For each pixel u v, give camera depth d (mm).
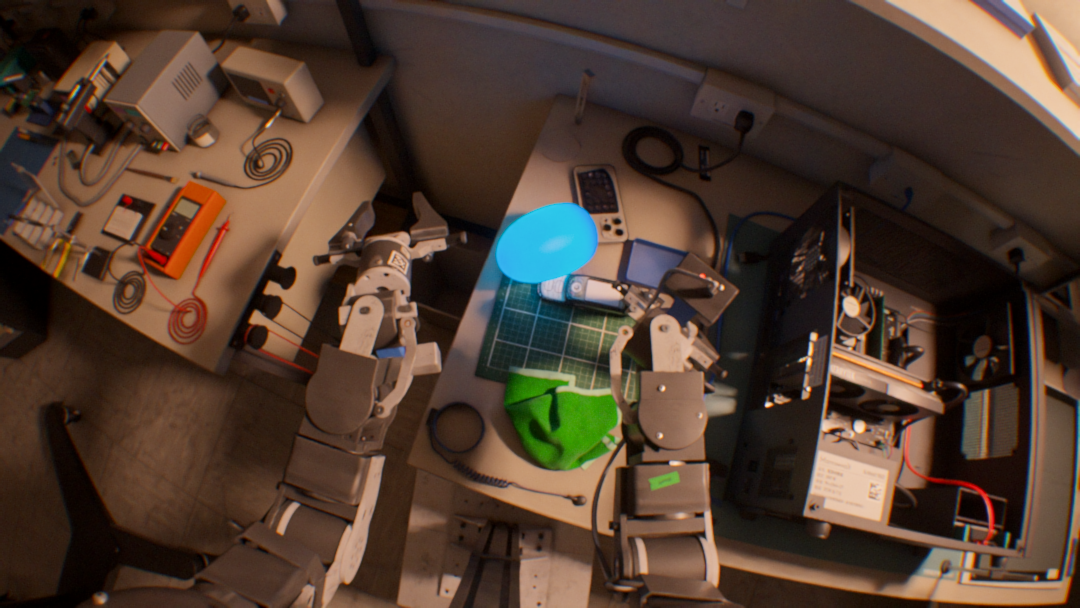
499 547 569
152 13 846
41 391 1287
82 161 745
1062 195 463
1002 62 237
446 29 734
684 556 333
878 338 595
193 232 667
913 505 441
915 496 485
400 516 1225
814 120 618
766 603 1136
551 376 619
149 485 1209
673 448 358
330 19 775
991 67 235
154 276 672
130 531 972
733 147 768
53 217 709
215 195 687
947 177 589
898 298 654
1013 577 373
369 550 1188
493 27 684
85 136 741
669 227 712
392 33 776
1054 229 527
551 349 640
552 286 662
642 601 287
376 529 1210
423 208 520
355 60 834
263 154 750
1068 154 401
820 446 427
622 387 623
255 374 1351
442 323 1310
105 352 1355
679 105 728
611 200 710
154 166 752
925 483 549
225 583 216
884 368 492
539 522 796
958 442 550
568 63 728
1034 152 445
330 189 943
